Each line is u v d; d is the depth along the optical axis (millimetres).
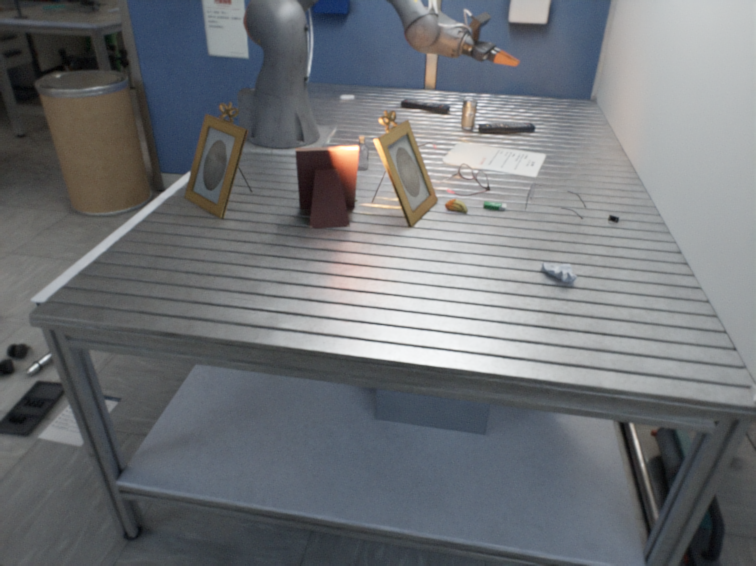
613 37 2255
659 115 1588
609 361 987
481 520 1256
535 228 1414
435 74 2666
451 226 1415
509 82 2625
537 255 1299
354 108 2292
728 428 952
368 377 1028
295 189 1593
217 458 1387
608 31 2320
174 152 3143
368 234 1371
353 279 1198
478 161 1799
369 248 1313
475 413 1430
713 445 962
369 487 1324
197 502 1312
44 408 1836
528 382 953
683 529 1091
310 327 1054
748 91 1081
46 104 2750
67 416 1810
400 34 2605
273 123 1818
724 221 1122
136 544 1446
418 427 1484
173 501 1331
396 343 1023
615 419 970
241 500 1288
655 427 1816
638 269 1256
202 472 1351
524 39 2519
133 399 1880
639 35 1881
